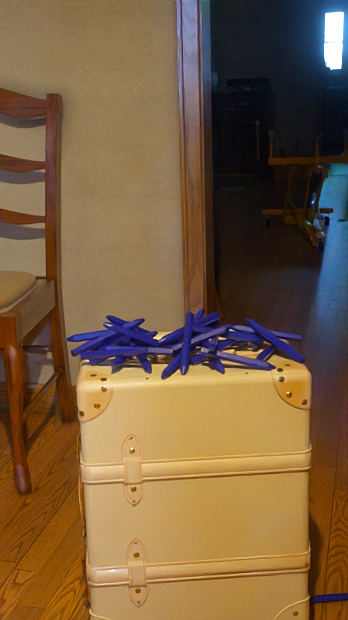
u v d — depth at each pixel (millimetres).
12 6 2263
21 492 2038
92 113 2290
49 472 2156
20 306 2013
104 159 2316
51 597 1627
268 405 1299
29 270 2455
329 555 1743
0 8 2271
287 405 1302
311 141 8884
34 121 2333
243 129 8576
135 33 2207
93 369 1330
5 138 2365
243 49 8796
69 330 2477
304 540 1366
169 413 1289
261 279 4238
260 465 1321
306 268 4463
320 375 2815
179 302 2376
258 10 8663
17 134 2354
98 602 1363
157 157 2281
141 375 1295
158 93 2235
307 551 1374
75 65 2266
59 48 2263
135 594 1362
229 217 6292
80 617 1563
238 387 1287
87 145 2316
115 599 1364
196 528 1344
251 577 1375
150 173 2297
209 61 2282
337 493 2003
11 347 1943
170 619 1382
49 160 2261
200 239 2300
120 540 1338
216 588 1375
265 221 5783
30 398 2554
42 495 2035
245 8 8686
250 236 5467
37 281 2289
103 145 2306
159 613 1378
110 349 1332
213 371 1304
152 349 1323
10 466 2198
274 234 5514
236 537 1354
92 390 1267
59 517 1928
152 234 2341
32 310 2094
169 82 2221
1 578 1695
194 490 1326
